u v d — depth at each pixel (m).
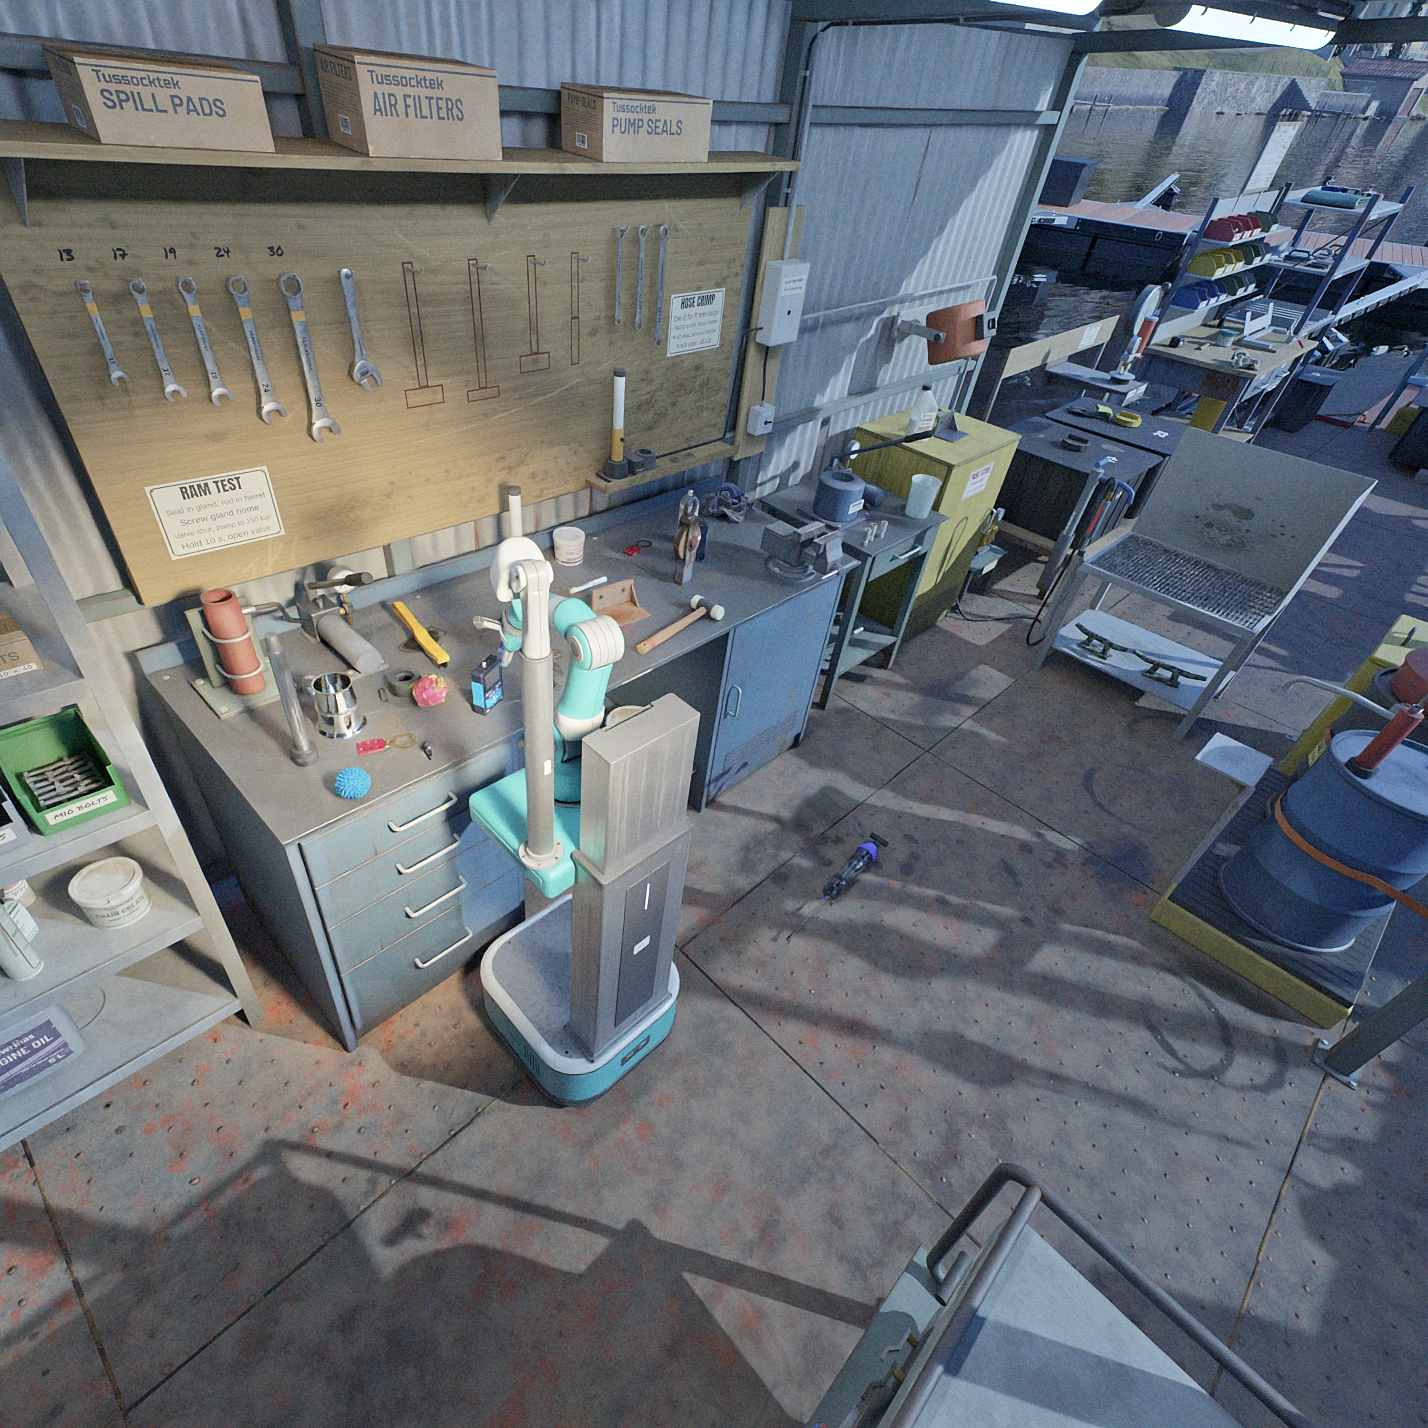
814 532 2.570
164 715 2.105
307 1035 2.234
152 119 1.356
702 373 2.707
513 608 1.629
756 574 2.640
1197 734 3.710
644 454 2.610
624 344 2.413
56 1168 1.961
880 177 2.991
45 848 1.600
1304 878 2.524
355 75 1.516
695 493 3.021
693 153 2.089
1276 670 4.191
